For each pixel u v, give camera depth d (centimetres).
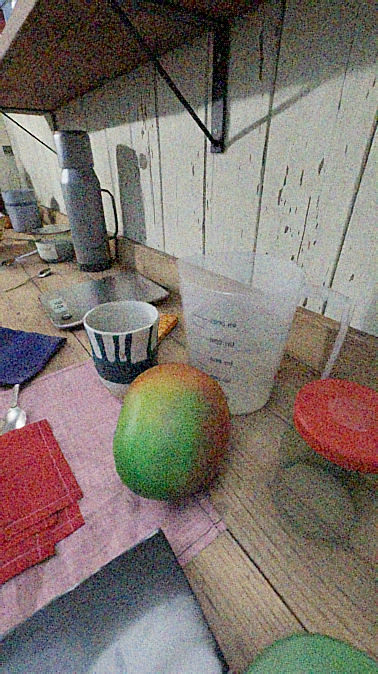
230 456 26.4
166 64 43.0
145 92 49.0
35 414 31.0
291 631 16.6
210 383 23.9
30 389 34.6
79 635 14.0
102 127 65.0
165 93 45.2
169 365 25.0
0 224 81.6
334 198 30.2
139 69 48.3
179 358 39.6
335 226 31.0
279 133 32.6
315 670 8.9
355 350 31.5
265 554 19.8
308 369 37.0
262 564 19.3
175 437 19.5
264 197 37.0
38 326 48.1
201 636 14.0
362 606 17.5
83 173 60.3
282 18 28.9
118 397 33.0
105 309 32.4
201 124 36.8
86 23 32.4
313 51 27.4
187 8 29.7
